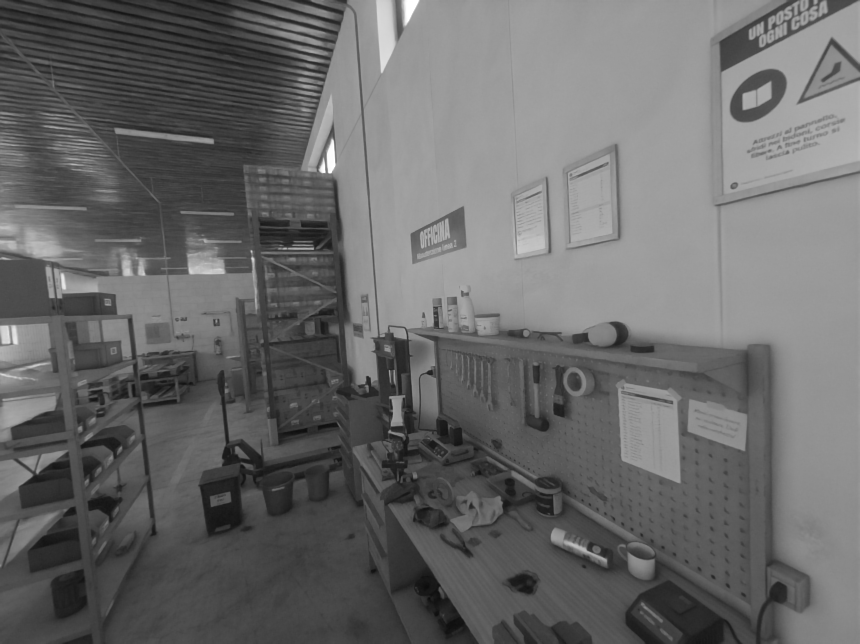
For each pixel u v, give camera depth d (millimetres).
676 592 1057
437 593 1773
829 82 816
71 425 1974
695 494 1126
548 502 1569
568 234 1522
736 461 1018
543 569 1277
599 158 1364
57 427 1991
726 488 1047
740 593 1037
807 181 857
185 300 9990
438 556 1376
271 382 4960
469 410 2358
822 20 818
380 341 3111
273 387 5476
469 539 1461
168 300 9826
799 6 849
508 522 1554
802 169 867
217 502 3069
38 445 1961
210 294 10238
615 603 1120
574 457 1567
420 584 2004
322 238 6043
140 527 2986
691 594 1135
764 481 949
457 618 1805
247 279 10625
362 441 3328
